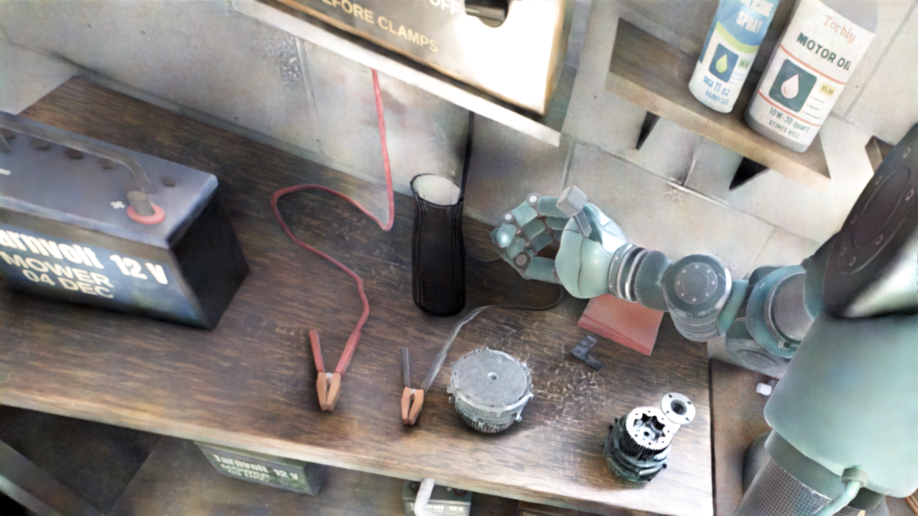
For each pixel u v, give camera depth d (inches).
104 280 22.86
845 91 30.53
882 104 31.12
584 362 34.88
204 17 27.76
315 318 28.54
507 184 35.55
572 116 31.80
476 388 26.52
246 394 25.04
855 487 9.65
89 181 21.16
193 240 23.08
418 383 29.11
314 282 29.64
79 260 21.93
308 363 27.09
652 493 31.83
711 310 19.64
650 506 31.29
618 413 33.94
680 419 32.88
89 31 28.35
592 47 28.75
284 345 27.05
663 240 39.24
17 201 19.64
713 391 47.88
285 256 29.72
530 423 30.80
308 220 31.61
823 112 26.34
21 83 30.57
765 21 23.58
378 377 28.31
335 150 33.69
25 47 29.03
